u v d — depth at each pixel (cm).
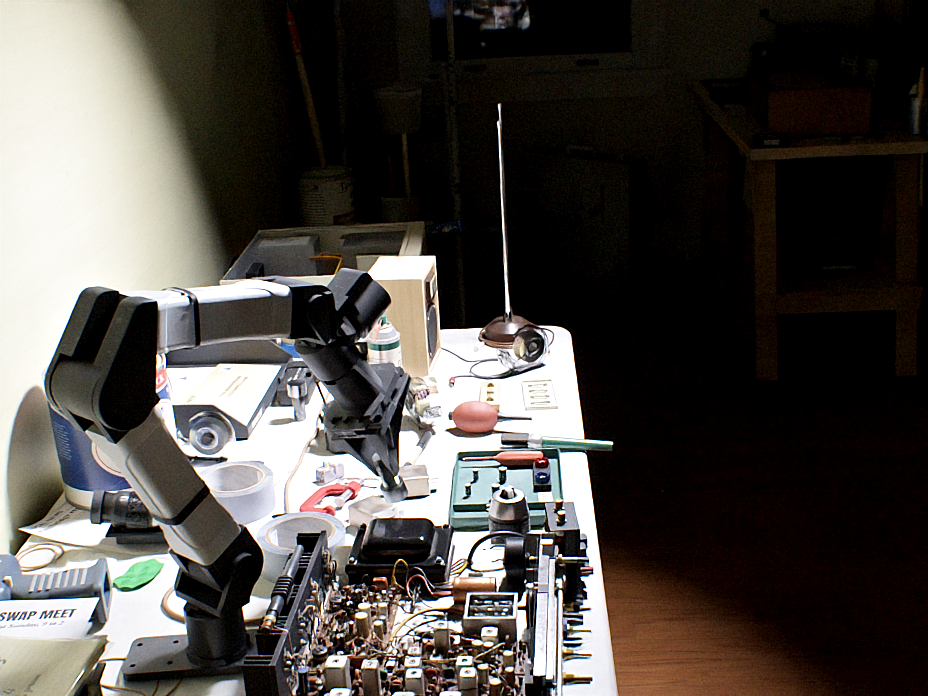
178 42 251.9
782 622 263.2
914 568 281.0
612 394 387.9
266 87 337.4
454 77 442.6
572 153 478.8
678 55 492.5
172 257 241.9
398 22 489.5
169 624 140.9
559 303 477.3
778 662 249.8
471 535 156.9
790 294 381.6
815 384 386.9
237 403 200.4
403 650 122.1
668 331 440.4
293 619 120.6
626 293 476.4
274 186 343.1
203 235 265.7
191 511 123.3
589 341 435.0
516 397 199.5
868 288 380.7
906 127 368.2
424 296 206.1
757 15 485.3
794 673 246.0
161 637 136.1
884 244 403.5
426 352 207.0
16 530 164.6
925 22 484.6
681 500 318.2
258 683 113.9
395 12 488.1
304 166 391.3
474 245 516.3
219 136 283.0
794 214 419.4
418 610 131.1
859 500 313.1
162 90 239.4
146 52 230.0
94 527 164.3
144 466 117.7
